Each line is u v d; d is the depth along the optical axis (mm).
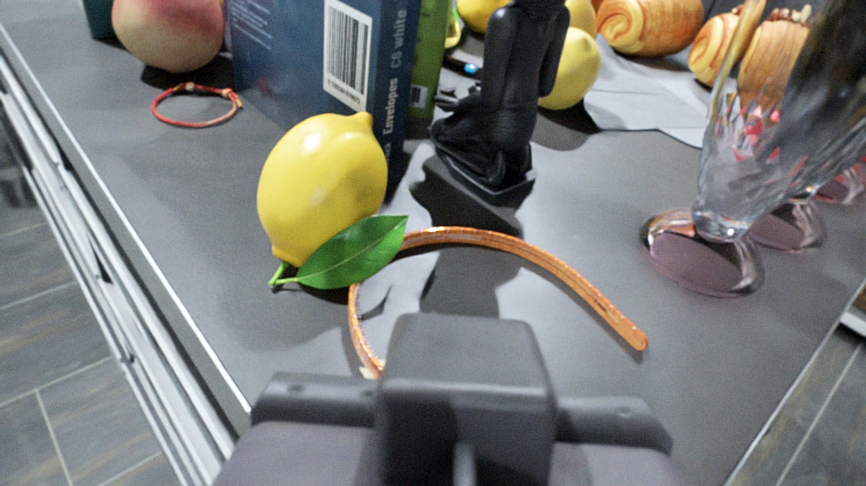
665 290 304
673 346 271
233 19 379
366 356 230
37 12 492
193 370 500
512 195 356
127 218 289
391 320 258
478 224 328
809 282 329
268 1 336
